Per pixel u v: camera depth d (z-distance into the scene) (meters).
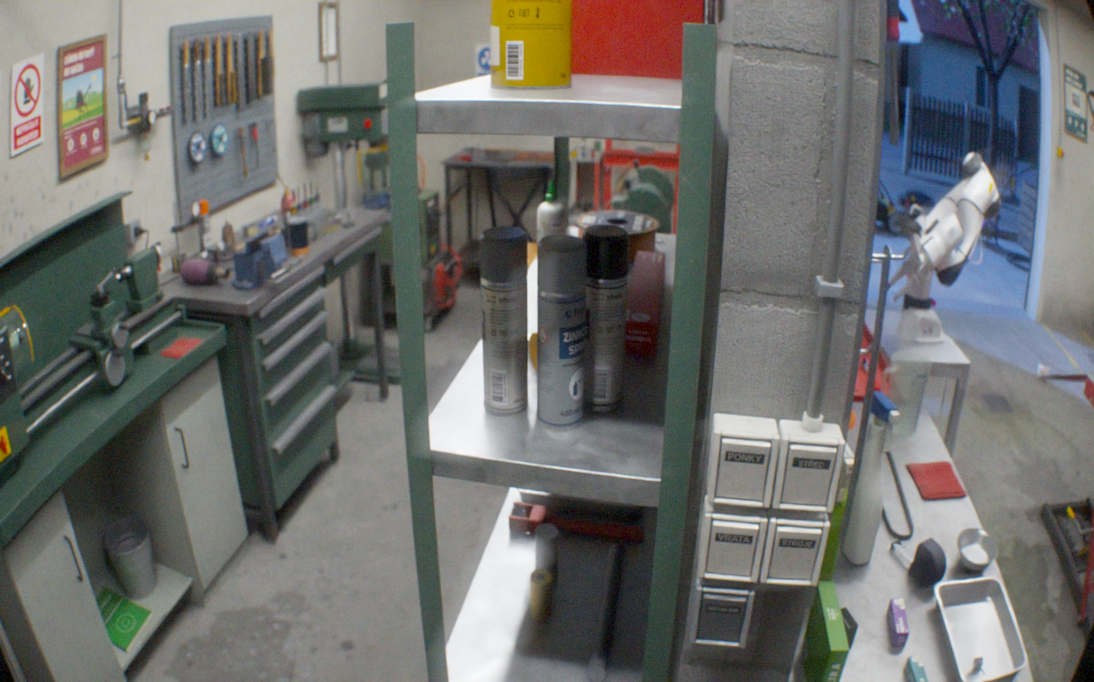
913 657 0.896
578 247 0.816
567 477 0.803
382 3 4.552
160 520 2.148
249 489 2.591
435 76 5.420
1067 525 2.367
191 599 2.236
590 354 0.902
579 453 0.829
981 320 4.784
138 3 2.204
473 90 0.796
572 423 0.875
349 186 4.349
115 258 2.205
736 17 0.585
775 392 0.681
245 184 3.153
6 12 1.367
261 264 2.397
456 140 5.539
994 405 3.540
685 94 0.649
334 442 3.104
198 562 2.174
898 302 5.102
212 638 2.099
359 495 2.938
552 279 0.818
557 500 1.326
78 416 1.683
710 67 0.636
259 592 2.347
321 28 3.730
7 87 1.488
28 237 1.749
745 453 0.661
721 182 0.767
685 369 0.730
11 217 1.633
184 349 2.116
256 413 2.444
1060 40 3.952
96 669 1.529
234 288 2.404
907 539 1.196
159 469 2.067
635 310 1.108
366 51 4.397
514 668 0.986
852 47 0.548
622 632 1.051
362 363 3.953
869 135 0.585
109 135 2.172
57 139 1.856
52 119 1.805
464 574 2.520
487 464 0.823
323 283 2.920
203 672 1.950
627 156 4.853
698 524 0.795
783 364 0.671
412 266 0.766
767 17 0.580
